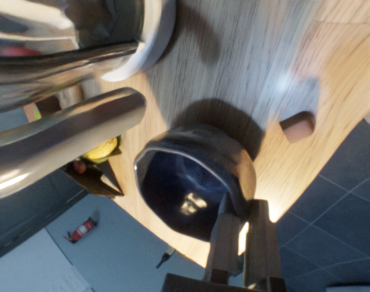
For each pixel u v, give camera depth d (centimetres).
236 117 17.0
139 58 14.6
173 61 17.9
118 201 45.5
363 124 69.3
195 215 20.8
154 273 158.0
